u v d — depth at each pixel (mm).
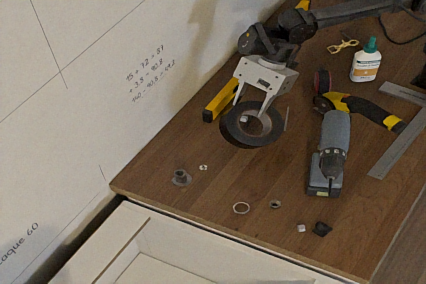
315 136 1629
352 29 1892
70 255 1573
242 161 1584
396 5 1368
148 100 1514
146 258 1833
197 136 1640
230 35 1751
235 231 1455
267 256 1448
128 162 1593
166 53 1472
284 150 1602
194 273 1796
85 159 1392
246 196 1515
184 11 1444
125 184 1548
